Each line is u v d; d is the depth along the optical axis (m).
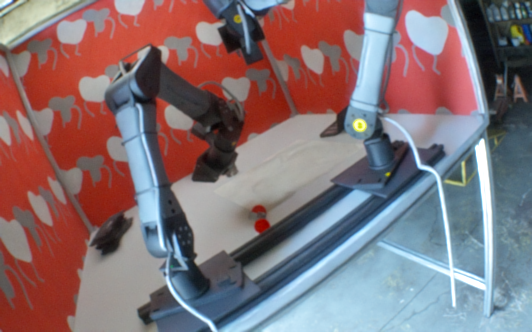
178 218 0.520
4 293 0.418
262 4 0.611
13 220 0.615
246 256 0.636
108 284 0.780
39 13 1.440
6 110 0.857
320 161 0.978
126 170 1.375
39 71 1.133
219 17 0.660
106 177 1.337
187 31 1.414
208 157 0.844
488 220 0.863
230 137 0.766
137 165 0.502
